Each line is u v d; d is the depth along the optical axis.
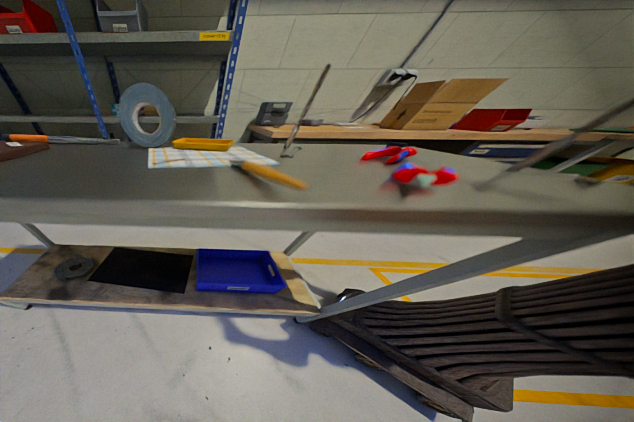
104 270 0.929
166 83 1.332
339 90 1.317
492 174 0.301
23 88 1.400
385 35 1.089
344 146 0.523
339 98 1.356
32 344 0.828
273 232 1.584
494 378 0.506
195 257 1.015
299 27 1.079
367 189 0.243
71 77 1.329
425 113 1.035
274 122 1.334
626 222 0.199
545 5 0.974
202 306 0.764
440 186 0.254
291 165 0.345
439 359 0.566
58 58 1.236
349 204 0.205
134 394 0.684
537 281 1.140
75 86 1.374
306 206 0.203
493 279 1.152
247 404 0.662
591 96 1.276
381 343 0.663
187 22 1.084
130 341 0.840
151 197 0.220
